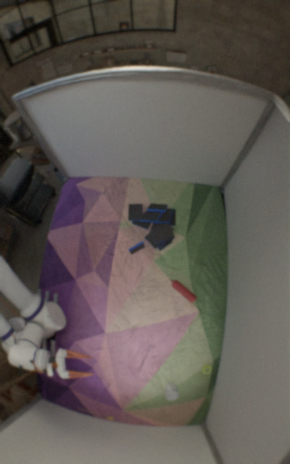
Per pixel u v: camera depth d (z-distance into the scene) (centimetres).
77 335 87.6
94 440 41.0
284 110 39.9
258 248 69.1
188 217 113.1
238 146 80.4
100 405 69.4
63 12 50.1
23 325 61.5
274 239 57.3
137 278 100.3
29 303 60.4
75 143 89.6
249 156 78.6
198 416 65.3
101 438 44.3
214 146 84.5
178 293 97.2
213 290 97.2
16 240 199.9
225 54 99.0
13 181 148.4
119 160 105.5
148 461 28.6
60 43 89.9
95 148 94.6
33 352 41.8
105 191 120.2
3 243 174.7
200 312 93.0
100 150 96.4
